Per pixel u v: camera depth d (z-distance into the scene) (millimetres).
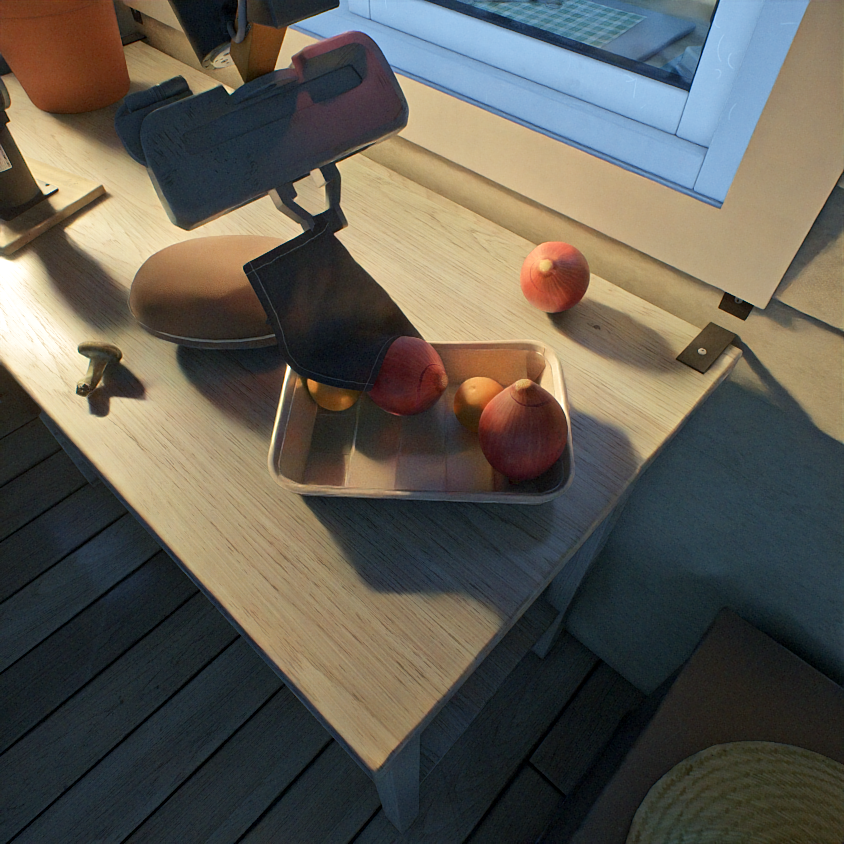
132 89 986
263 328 584
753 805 658
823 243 535
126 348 635
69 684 1261
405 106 485
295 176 459
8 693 1251
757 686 759
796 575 778
